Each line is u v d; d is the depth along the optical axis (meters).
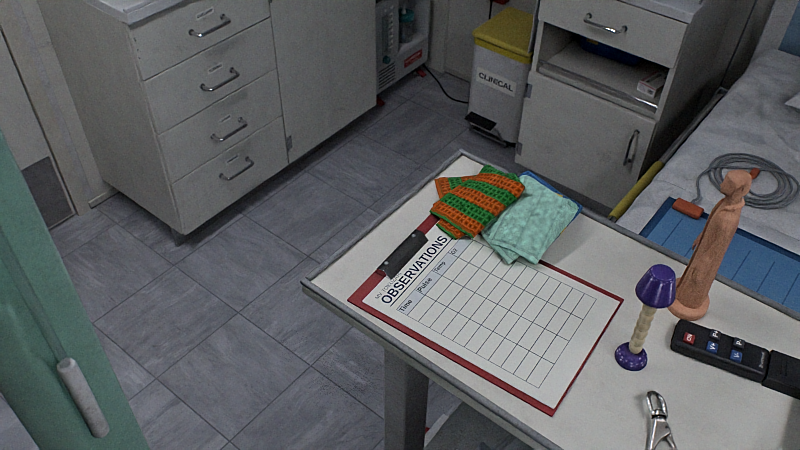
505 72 2.558
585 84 2.249
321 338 2.114
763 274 1.427
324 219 2.475
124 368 2.030
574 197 2.559
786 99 1.875
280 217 2.479
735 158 1.689
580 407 0.898
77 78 2.138
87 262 2.317
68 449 0.715
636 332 0.908
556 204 1.081
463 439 1.164
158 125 1.987
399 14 2.848
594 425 0.880
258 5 2.079
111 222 2.450
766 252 1.471
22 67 2.066
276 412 1.936
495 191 1.106
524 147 2.494
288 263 2.326
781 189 1.619
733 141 1.741
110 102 2.080
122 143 2.189
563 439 0.866
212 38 1.999
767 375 0.912
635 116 2.142
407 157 2.723
